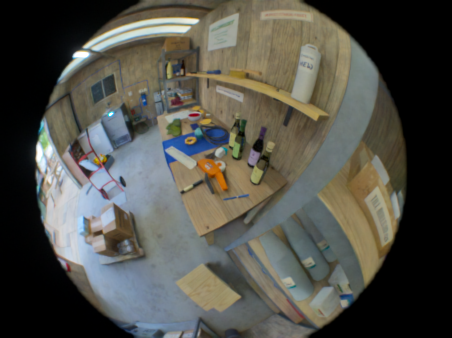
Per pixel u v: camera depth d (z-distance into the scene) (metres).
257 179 0.580
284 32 0.218
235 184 0.631
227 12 0.288
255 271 0.570
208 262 0.982
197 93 1.328
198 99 1.400
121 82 1.437
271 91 0.357
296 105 0.299
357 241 0.057
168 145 0.817
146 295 0.550
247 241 0.390
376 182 0.059
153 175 1.676
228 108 0.964
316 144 0.435
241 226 1.280
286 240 0.396
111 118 1.536
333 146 0.081
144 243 1.006
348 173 0.149
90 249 0.613
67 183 1.120
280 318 0.326
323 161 0.097
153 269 0.821
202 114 1.217
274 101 0.553
